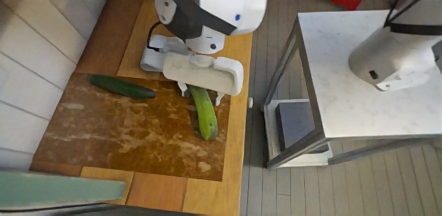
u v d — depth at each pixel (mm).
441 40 1374
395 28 466
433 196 1262
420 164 1337
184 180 477
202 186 471
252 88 1561
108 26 660
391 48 492
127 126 528
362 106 562
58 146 509
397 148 726
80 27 606
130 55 615
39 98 501
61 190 290
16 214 472
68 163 492
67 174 483
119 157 497
